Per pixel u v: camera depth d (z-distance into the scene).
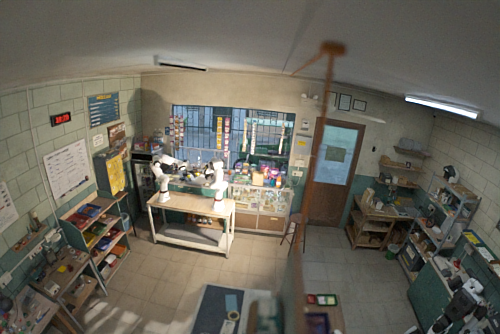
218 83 3.285
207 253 3.361
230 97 3.369
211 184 2.942
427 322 1.945
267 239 3.805
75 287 1.992
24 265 1.402
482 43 0.222
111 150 2.738
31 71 0.882
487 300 1.452
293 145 3.610
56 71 1.247
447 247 2.302
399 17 0.302
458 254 2.227
